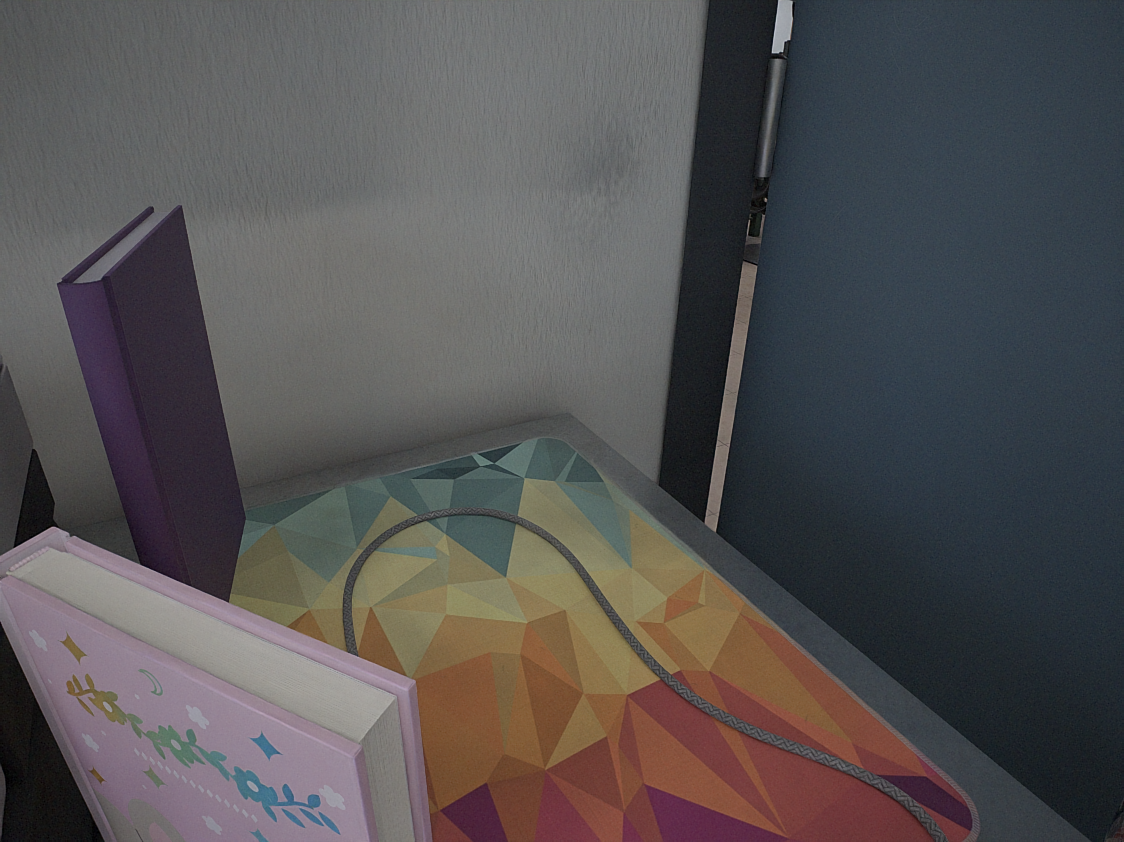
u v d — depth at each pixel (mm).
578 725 352
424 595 433
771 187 668
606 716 358
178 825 196
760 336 722
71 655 177
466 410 623
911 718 362
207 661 161
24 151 398
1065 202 442
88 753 203
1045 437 482
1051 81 434
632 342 683
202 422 402
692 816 310
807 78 605
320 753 142
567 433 624
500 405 639
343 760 139
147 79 413
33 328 437
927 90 510
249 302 496
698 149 622
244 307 496
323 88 463
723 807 314
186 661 161
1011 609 528
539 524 501
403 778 166
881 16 530
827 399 657
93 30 391
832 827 306
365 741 146
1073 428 464
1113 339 432
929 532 583
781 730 352
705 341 724
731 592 443
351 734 145
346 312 534
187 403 375
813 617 427
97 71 400
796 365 685
